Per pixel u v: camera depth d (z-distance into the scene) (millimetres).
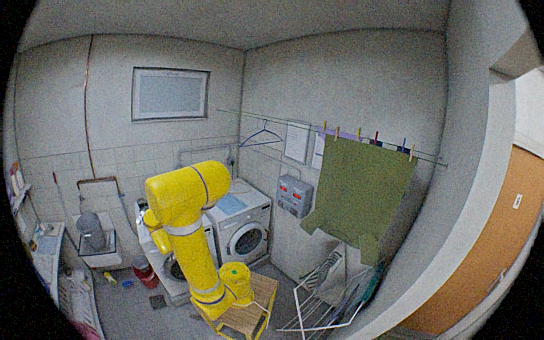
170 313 811
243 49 1740
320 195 913
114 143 1029
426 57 638
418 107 726
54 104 475
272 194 1660
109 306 442
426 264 261
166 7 679
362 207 725
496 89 127
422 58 657
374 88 908
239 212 1364
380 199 658
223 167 534
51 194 446
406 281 326
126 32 848
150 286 983
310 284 810
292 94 1380
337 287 1141
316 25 985
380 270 713
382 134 903
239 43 1525
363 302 580
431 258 252
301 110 1330
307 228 985
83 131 774
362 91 967
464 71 302
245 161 1952
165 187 351
